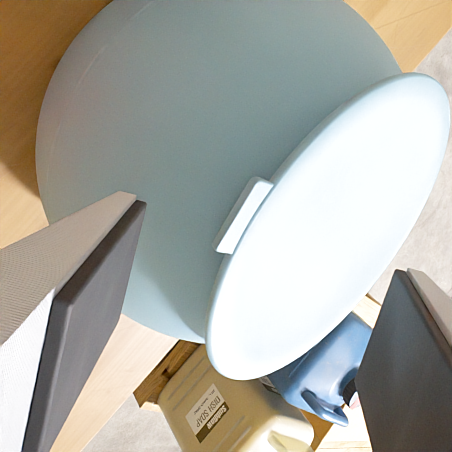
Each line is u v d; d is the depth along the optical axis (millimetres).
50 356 51
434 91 132
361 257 166
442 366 59
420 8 227
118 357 215
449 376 57
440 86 134
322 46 120
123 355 216
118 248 66
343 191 133
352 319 1218
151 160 111
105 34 126
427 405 60
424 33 235
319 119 114
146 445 1654
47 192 132
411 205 169
